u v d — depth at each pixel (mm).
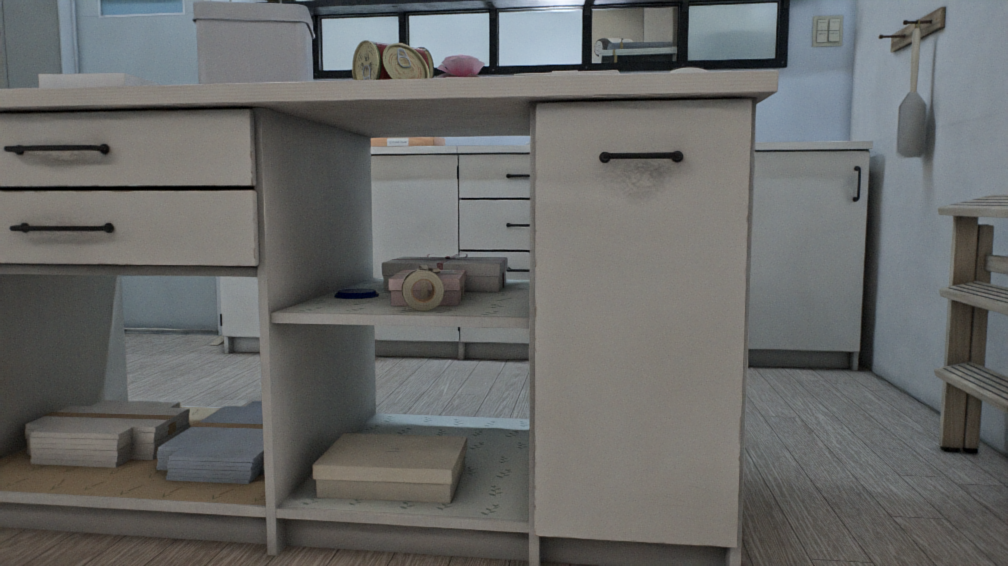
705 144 1127
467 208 2854
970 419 1841
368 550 1339
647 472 1194
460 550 1315
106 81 1386
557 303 1184
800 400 2339
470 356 2977
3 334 1572
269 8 1370
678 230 1146
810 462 1787
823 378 2627
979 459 1805
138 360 2943
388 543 1332
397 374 2698
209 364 2869
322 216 1516
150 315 3612
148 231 1265
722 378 1162
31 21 3252
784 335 2746
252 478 1441
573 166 1158
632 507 1203
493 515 1281
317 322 1274
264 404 1292
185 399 2363
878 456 1828
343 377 1653
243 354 3055
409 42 3230
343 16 3244
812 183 2675
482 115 1366
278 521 1325
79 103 1224
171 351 3118
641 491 1198
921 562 1293
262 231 1259
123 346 1970
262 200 1253
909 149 2259
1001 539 1380
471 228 2861
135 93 1209
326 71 3259
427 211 2877
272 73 1385
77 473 1481
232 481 1428
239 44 1371
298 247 1397
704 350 1161
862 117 2871
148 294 3601
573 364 1191
